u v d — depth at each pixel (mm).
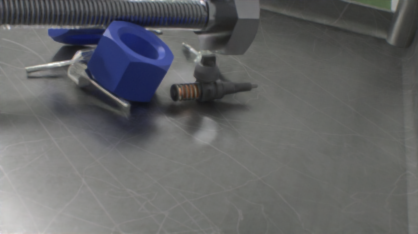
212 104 334
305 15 485
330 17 481
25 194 243
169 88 343
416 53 420
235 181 273
